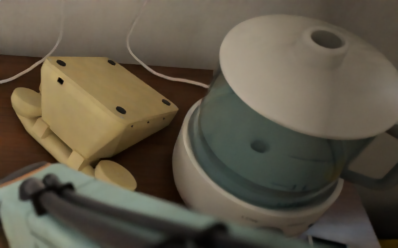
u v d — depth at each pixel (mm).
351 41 522
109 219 165
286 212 552
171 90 794
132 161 701
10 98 774
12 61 830
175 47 832
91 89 628
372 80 482
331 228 645
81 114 622
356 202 671
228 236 113
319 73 477
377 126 457
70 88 625
